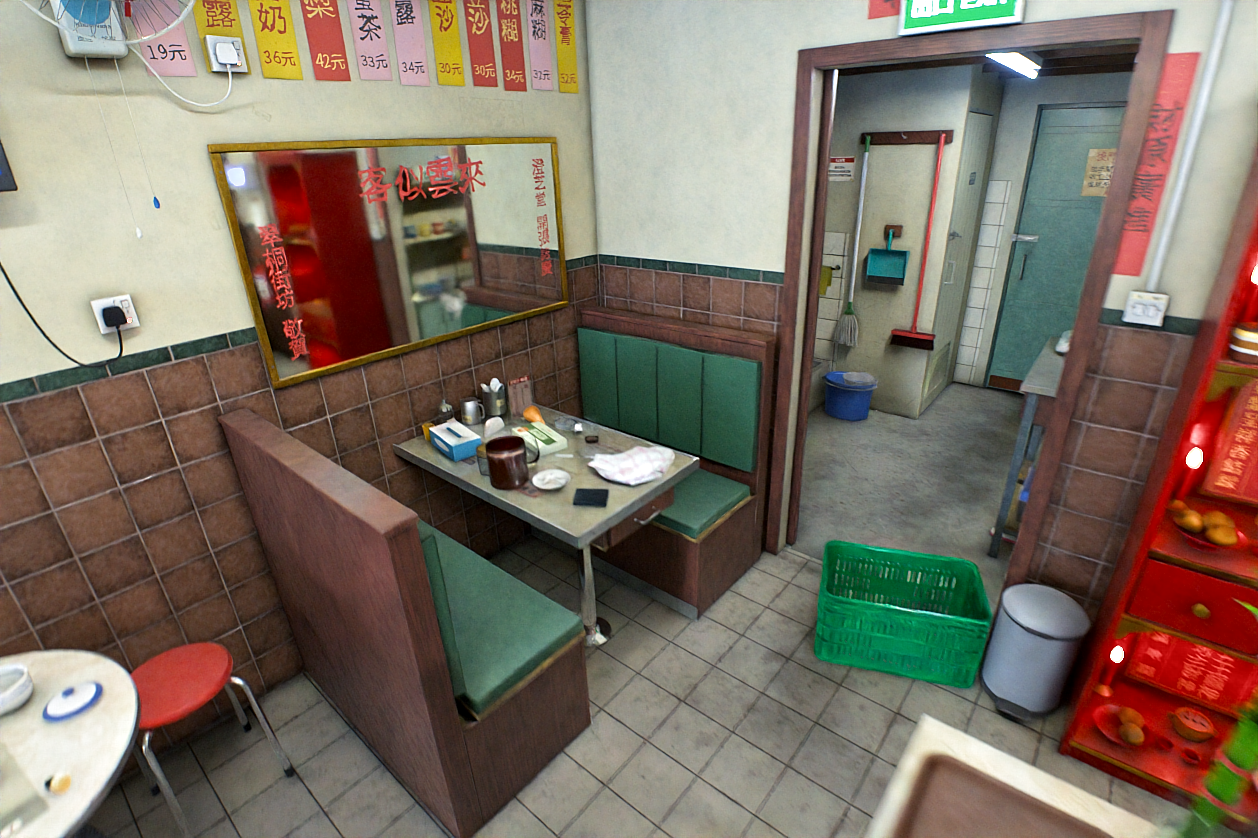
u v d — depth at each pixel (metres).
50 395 1.493
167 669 1.674
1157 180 1.536
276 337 1.880
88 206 1.464
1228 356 1.309
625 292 2.885
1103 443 1.817
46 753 1.103
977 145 3.714
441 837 1.663
